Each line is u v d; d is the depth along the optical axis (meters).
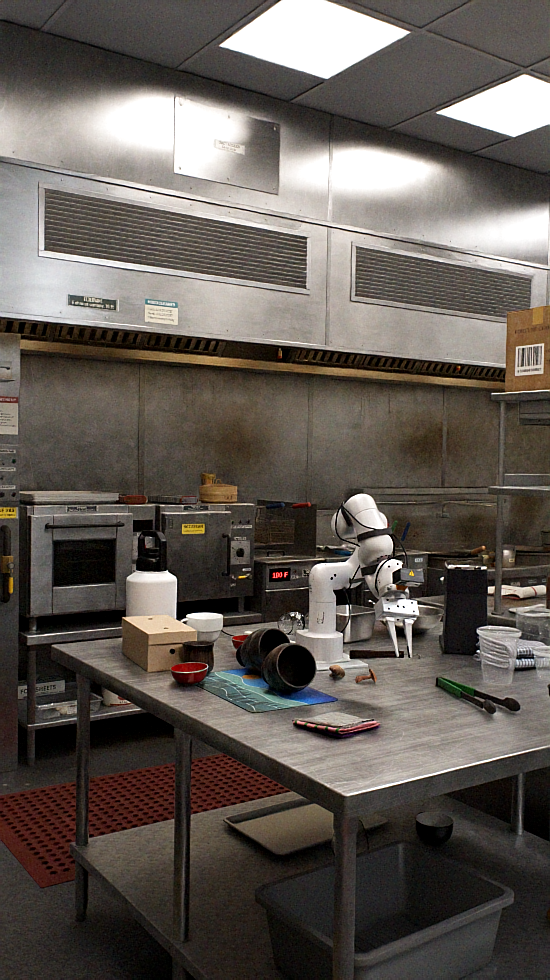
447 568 2.852
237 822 3.037
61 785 3.996
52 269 3.740
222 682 2.420
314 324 4.491
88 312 3.834
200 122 4.088
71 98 3.755
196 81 4.073
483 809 3.375
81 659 2.670
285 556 5.181
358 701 2.261
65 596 4.306
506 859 2.802
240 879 2.637
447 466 6.753
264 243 4.296
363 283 4.646
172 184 4.028
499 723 2.093
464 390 6.818
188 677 2.351
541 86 4.122
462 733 2.011
